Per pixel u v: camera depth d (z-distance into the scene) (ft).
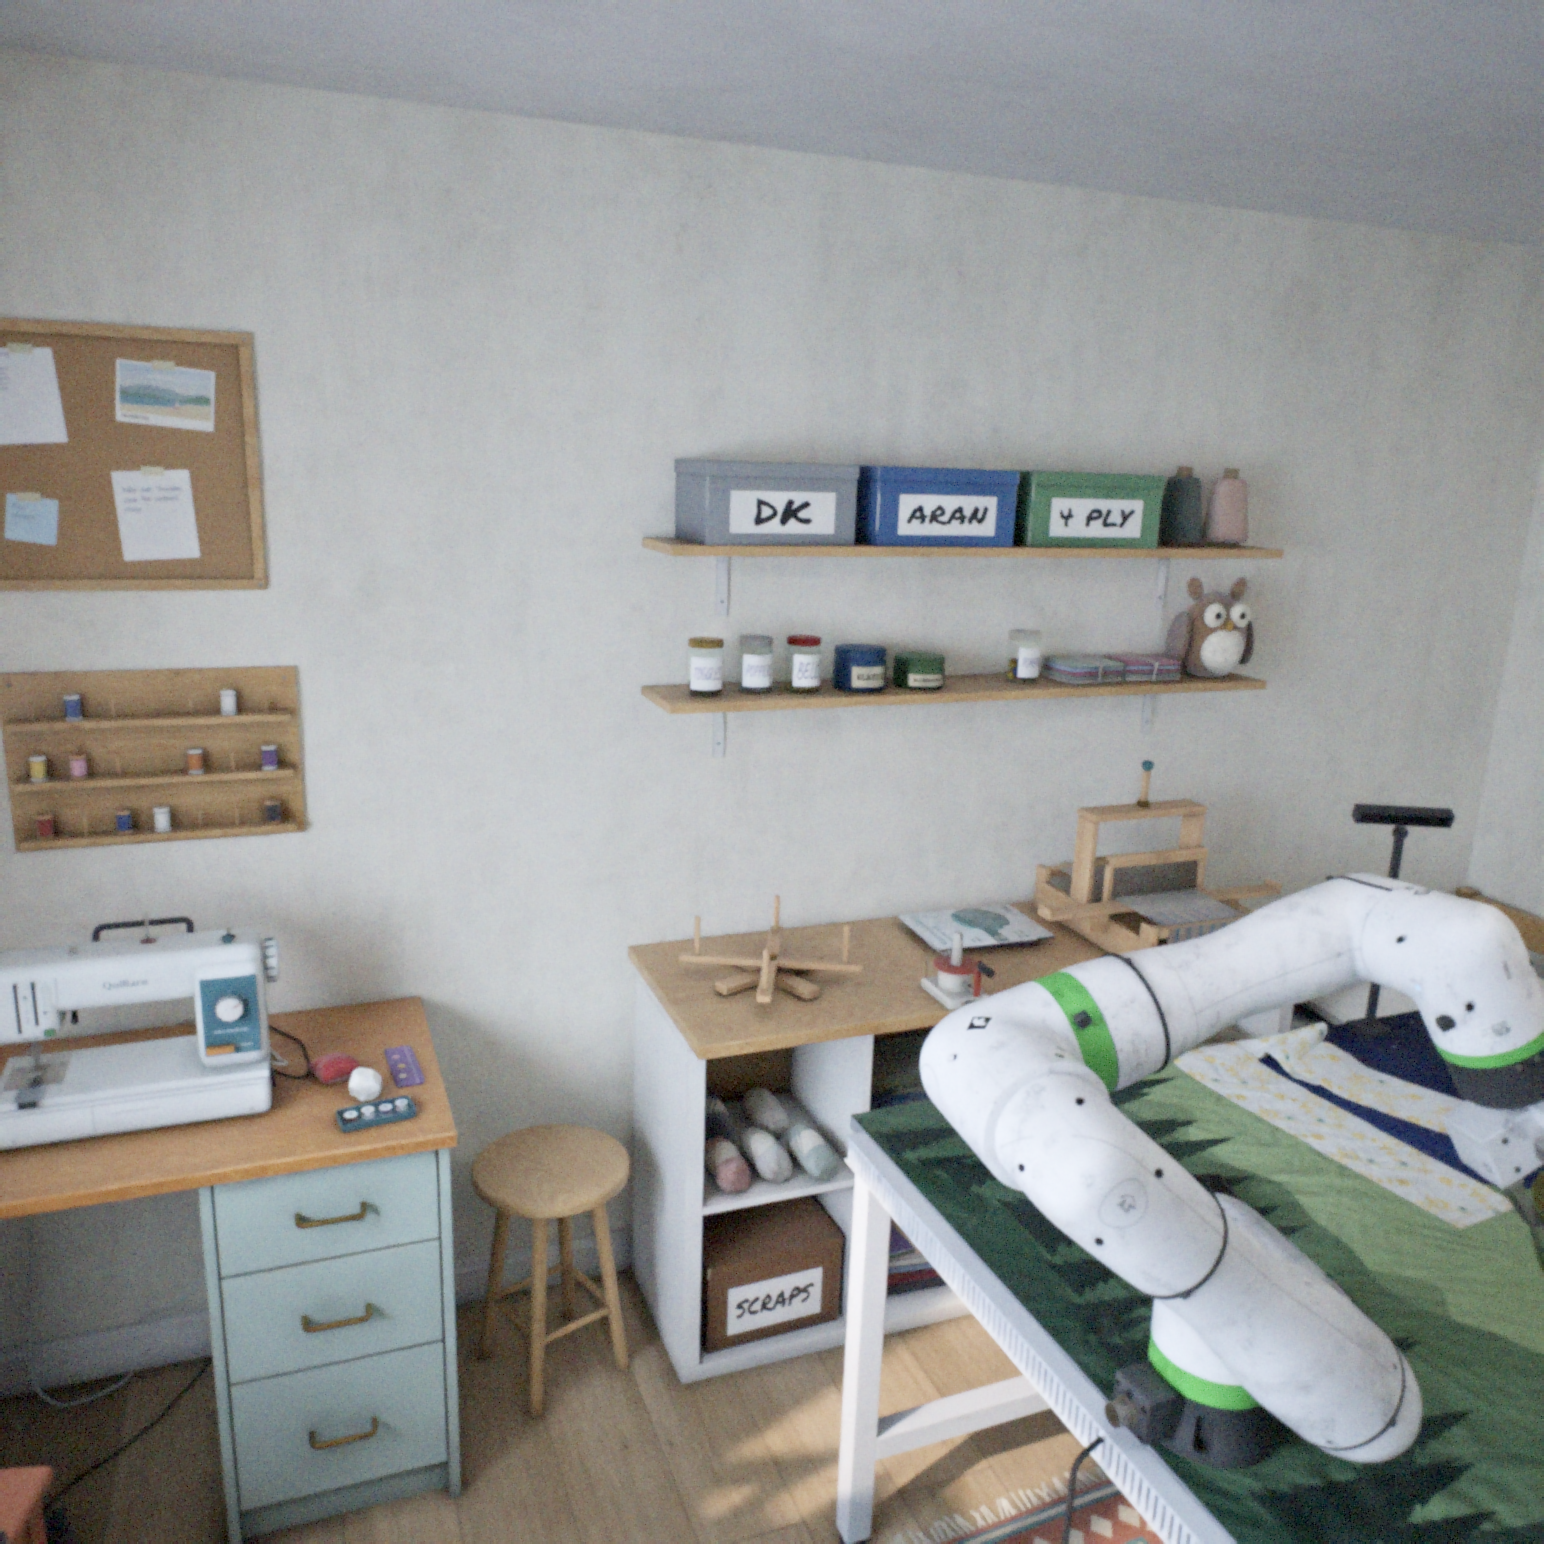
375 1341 7.004
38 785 7.167
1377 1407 3.686
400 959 8.386
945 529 8.356
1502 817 11.591
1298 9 5.264
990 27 5.618
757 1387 8.399
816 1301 8.783
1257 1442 4.395
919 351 8.690
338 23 5.884
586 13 5.626
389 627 7.853
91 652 7.285
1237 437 9.818
